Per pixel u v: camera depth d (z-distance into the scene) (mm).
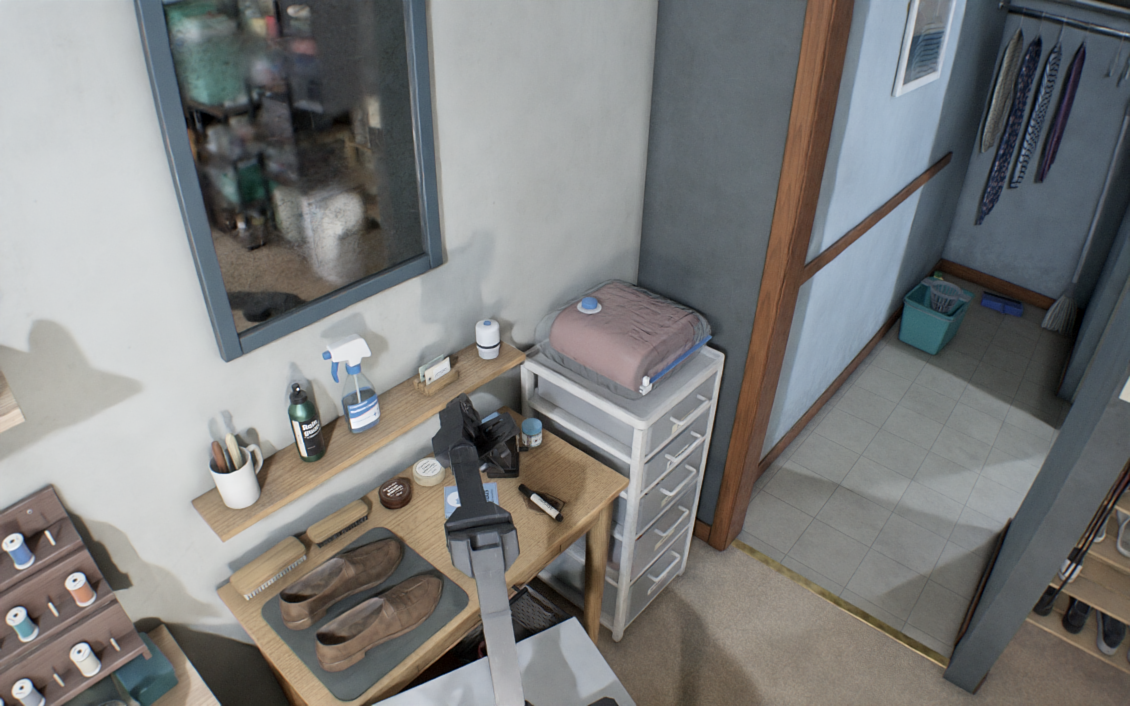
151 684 1113
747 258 1867
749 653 2085
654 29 1741
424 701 1141
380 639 1244
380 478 1623
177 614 1300
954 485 2692
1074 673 1962
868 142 2248
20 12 740
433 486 1609
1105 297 2866
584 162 1743
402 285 1446
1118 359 1478
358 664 1219
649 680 2010
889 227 2887
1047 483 1844
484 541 974
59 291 921
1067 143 3465
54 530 1008
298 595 1304
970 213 4009
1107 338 1895
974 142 3803
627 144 1851
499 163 1520
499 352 1657
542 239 1738
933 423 3018
